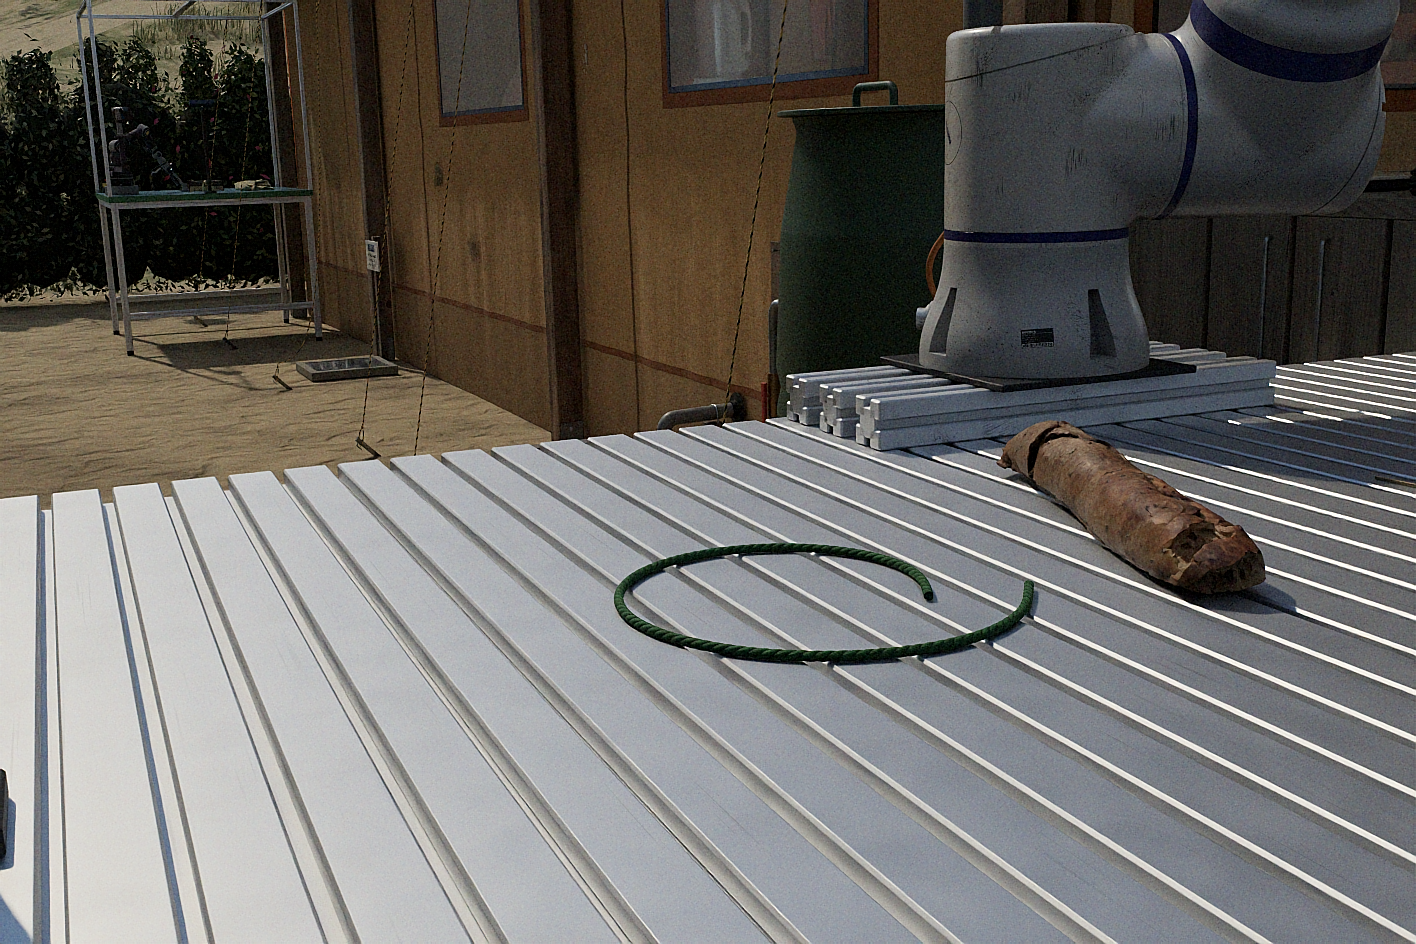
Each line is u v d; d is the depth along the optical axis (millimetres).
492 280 5951
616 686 693
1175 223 2496
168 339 8629
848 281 2025
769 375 3443
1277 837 529
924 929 483
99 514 1052
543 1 4773
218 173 10992
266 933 481
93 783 600
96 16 8576
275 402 6337
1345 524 943
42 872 552
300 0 8784
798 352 2120
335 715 666
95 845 546
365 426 5724
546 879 512
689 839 552
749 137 3806
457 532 978
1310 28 1164
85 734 651
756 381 3944
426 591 849
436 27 6249
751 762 604
